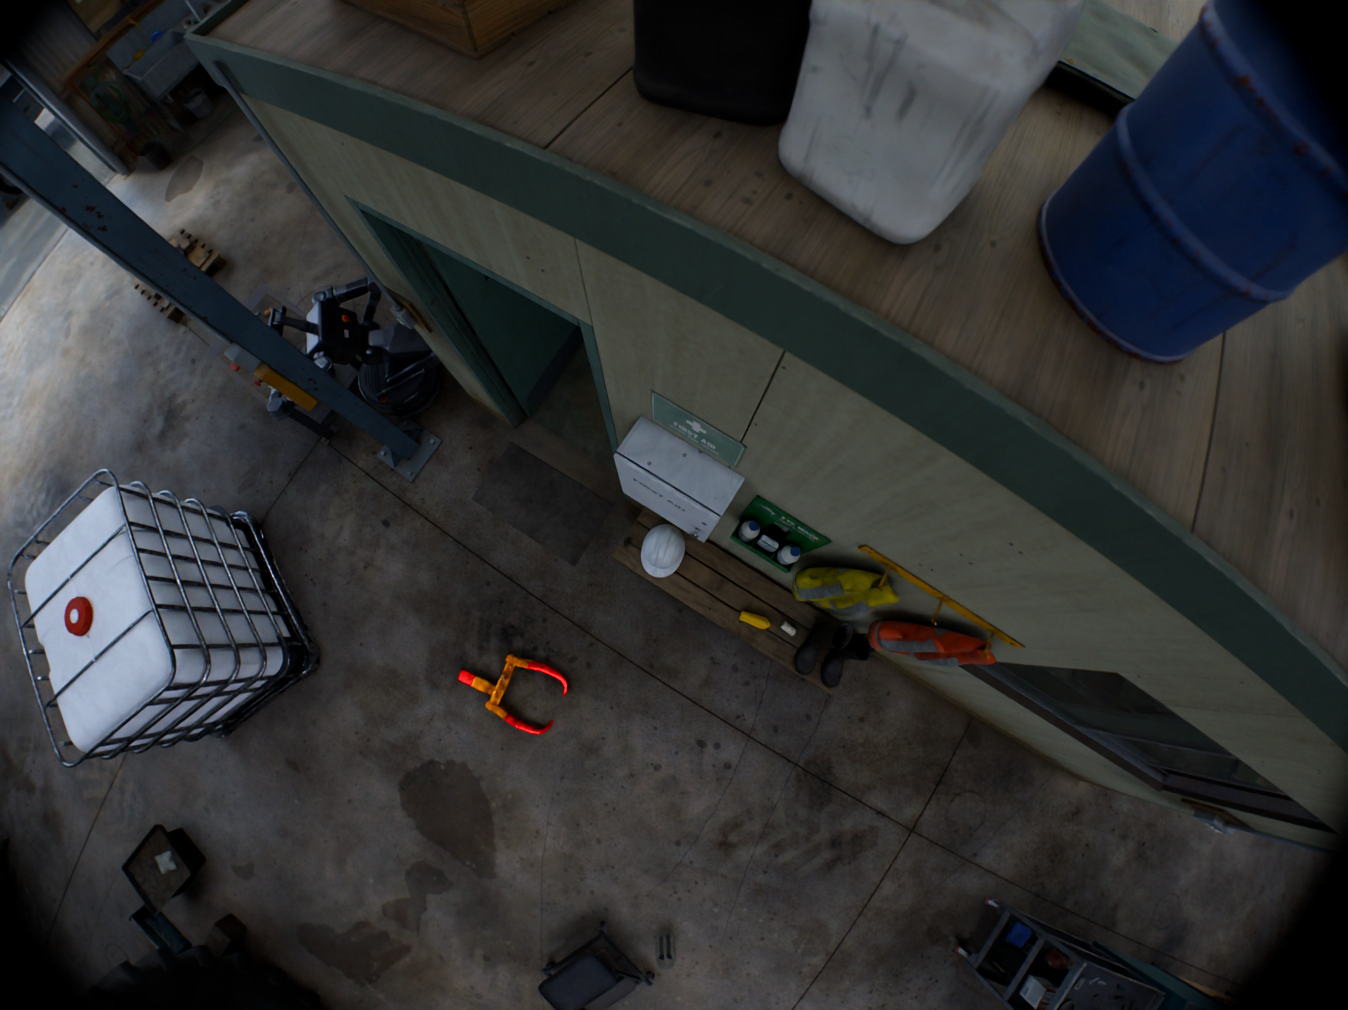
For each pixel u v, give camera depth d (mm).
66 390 3495
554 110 810
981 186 777
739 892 2677
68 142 4421
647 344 1175
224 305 1605
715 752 2885
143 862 2408
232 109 4302
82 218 1015
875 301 713
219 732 2758
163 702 1934
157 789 2735
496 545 3182
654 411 1531
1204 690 911
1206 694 919
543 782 2840
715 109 776
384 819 2763
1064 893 2594
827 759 2868
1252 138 366
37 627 1904
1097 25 870
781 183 767
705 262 759
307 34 908
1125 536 680
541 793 2824
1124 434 666
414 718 2921
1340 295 762
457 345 2300
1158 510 607
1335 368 710
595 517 3221
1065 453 631
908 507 1112
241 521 3018
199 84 4338
